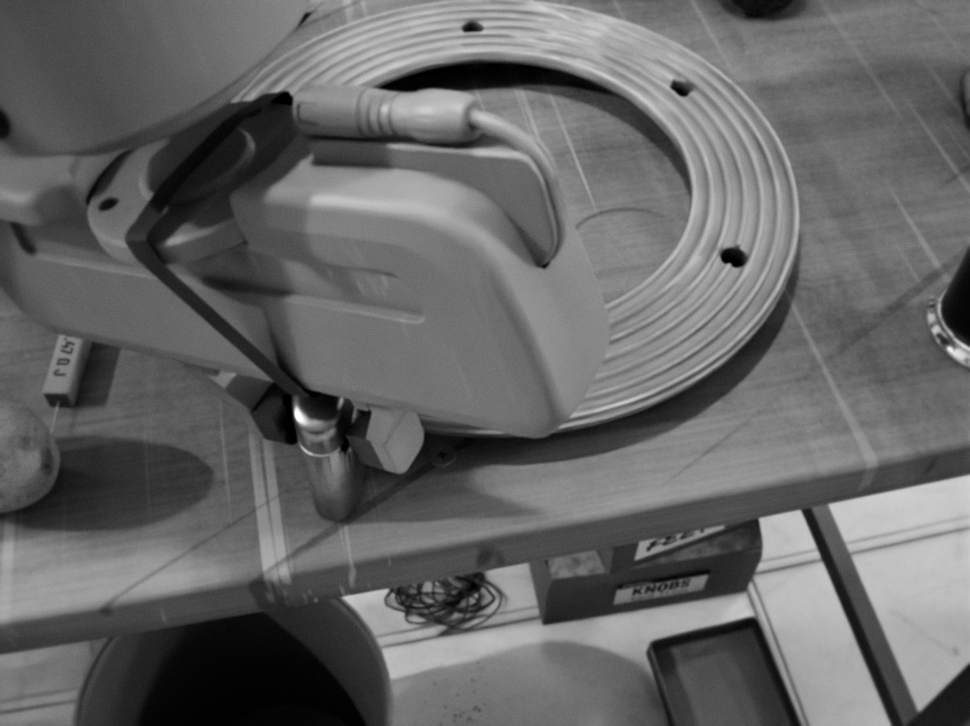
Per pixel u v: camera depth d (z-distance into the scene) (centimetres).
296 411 32.8
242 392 34.8
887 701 101.4
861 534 130.5
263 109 29.2
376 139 23.8
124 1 20.5
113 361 41.5
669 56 49.9
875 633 104.5
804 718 116.8
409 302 25.4
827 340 42.2
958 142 49.4
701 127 46.8
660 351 39.2
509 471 38.6
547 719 116.8
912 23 55.1
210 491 38.1
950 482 134.9
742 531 117.5
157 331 31.7
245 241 26.3
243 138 27.8
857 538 130.2
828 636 122.5
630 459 38.9
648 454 39.0
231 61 22.4
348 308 26.5
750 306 40.7
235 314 29.0
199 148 27.5
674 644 121.4
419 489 38.1
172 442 39.3
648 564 115.0
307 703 116.6
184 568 36.2
